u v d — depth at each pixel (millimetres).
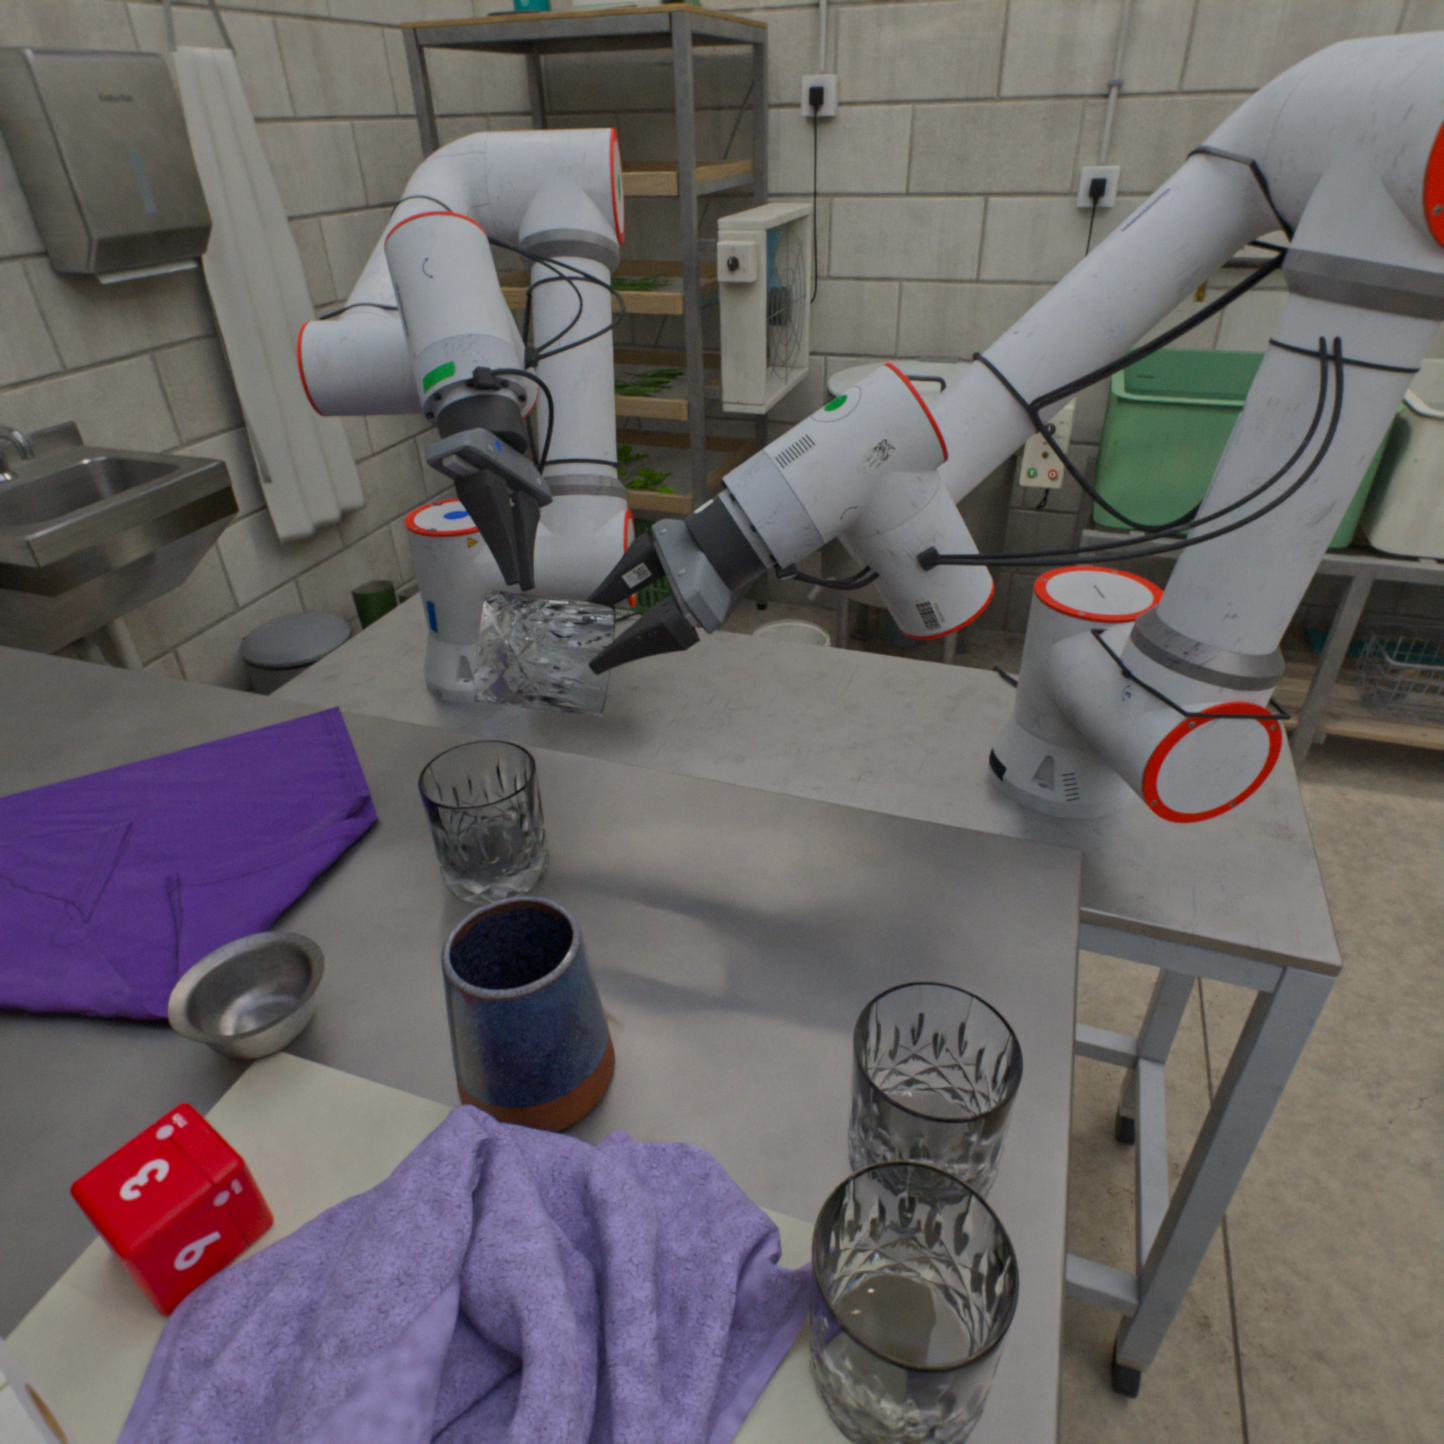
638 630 625
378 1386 367
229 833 767
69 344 1788
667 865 725
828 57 2303
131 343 1906
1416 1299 1281
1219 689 709
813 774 1000
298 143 2222
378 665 1225
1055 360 713
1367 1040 1634
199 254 1914
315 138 2268
